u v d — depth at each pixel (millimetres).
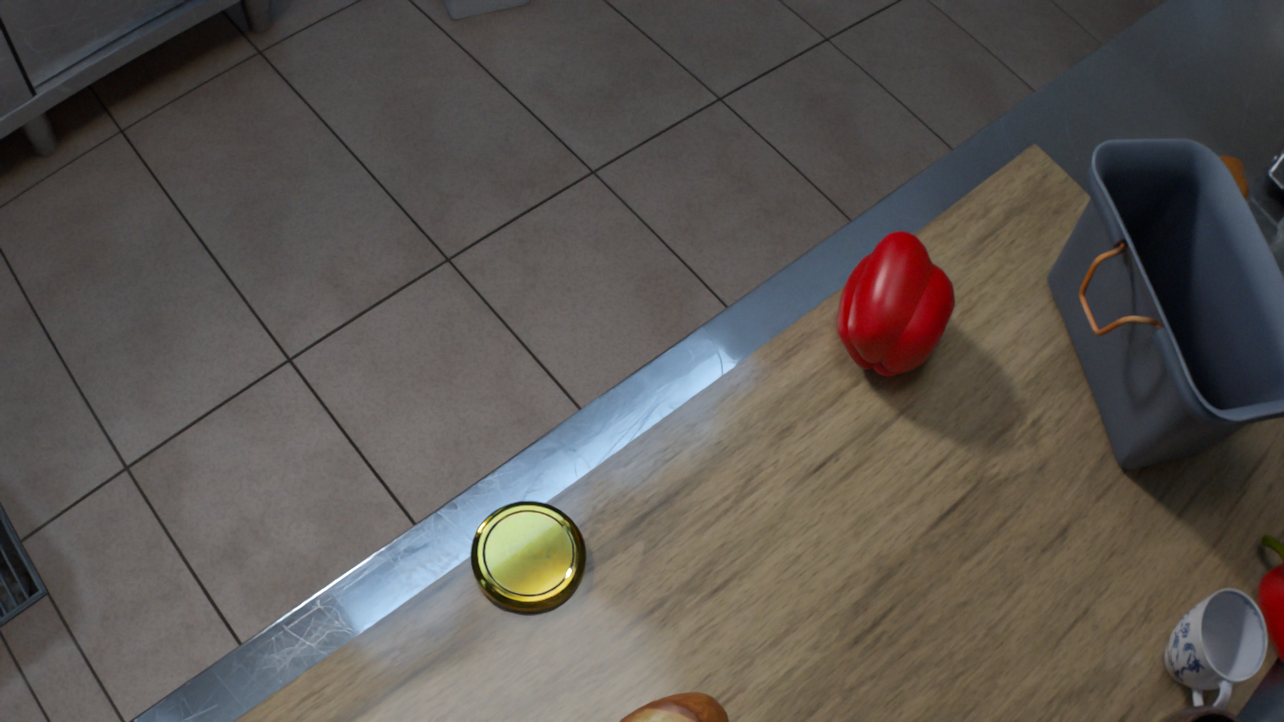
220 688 629
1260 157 821
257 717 621
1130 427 660
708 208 1842
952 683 629
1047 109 827
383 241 1809
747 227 1827
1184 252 677
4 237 1822
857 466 688
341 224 1823
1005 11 2094
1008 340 729
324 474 1637
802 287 745
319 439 1660
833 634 643
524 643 641
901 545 666
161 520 1605
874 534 669
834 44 2023
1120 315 648
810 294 743
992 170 795
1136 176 652
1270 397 605
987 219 773
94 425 1668
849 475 686
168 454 1649
